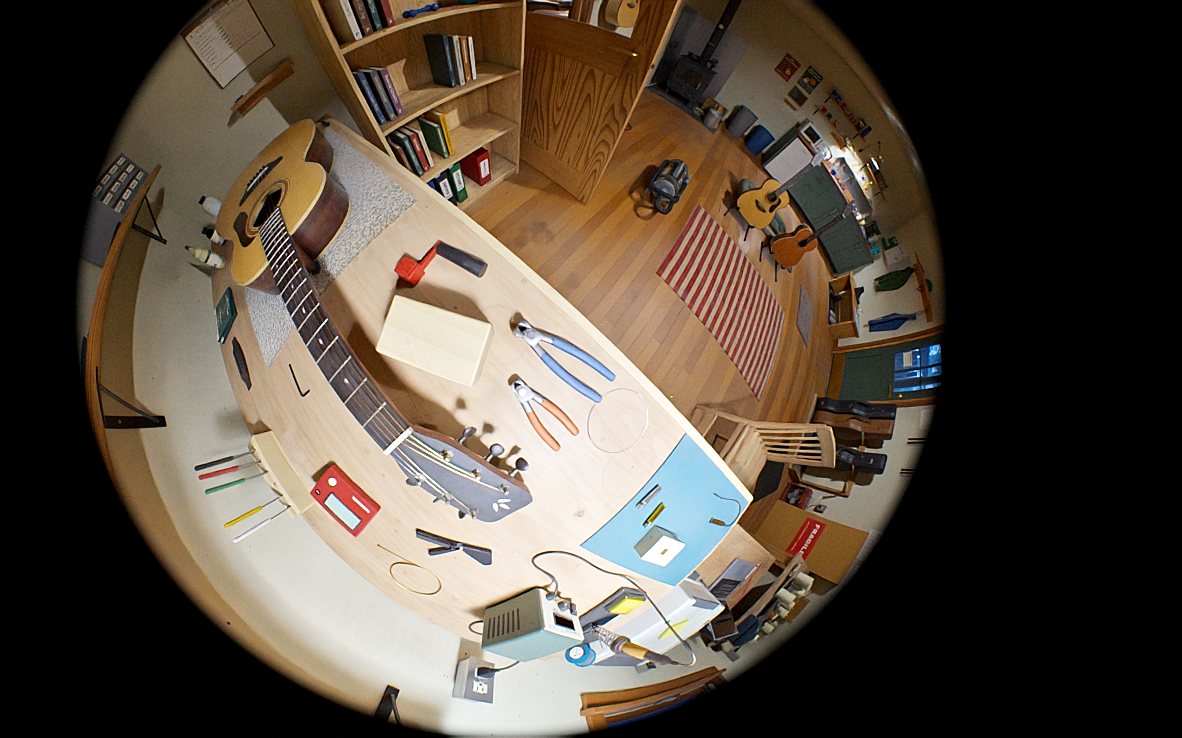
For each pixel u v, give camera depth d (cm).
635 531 22.1
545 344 29.5
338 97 48.3
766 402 105.8
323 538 20.1
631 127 165.4
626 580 19.2
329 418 26.4
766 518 73.8
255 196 25.0
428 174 93.4
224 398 23.1
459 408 27.5
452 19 44.1
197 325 23.2
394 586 18.5
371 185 35.2
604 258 130.1
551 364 27.2
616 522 22.8
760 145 161.1
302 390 27.1
